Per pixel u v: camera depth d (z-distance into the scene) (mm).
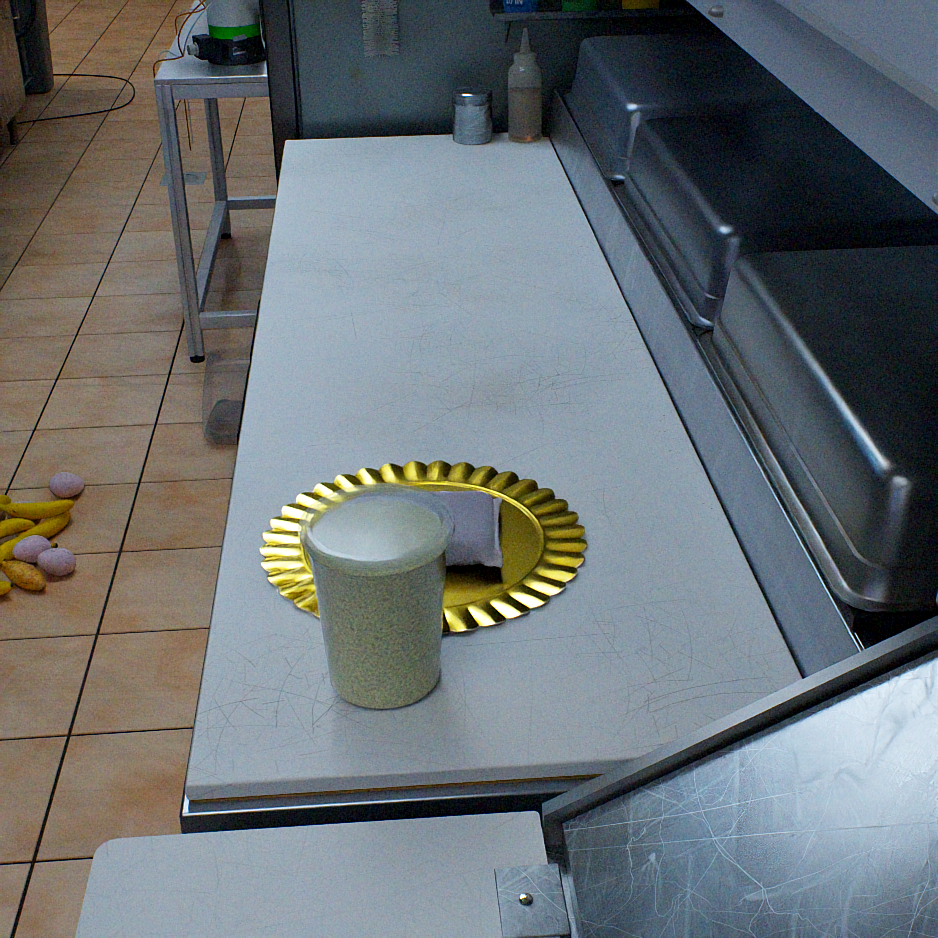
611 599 1170
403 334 1678
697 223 1523
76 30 7918
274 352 1637
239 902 878
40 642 2676
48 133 5966
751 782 872
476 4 2421
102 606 2781
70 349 3927
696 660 1093
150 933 857
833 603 1037
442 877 894
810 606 1076
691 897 825
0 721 2467
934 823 779
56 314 4151
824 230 1446
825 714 885
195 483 3221
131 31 7875
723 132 1770
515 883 885
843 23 624
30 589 2819
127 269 4483
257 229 4815
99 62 7184
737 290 1352
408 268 1879
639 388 1534
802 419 1150
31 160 5605
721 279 1459
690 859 849
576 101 2288
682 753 913
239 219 4914
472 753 999
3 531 2947
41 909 2077
